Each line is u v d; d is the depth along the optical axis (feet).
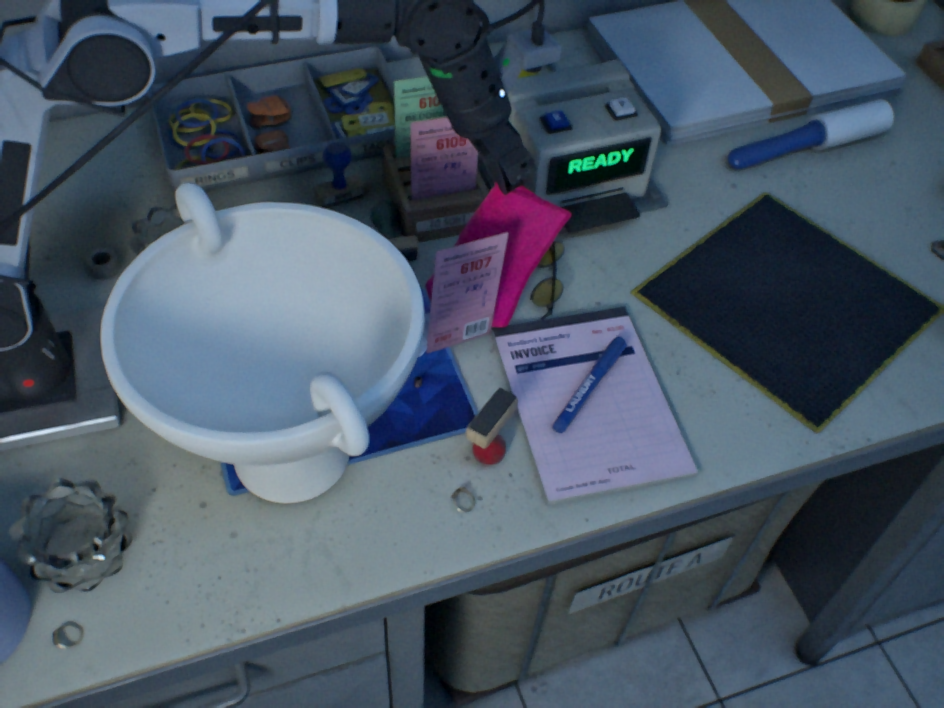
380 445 3.131
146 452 3.091
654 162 4.042
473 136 2.854
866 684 5.746
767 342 3.459
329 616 2.796
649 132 3.595
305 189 3.858
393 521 2.976
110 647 2.702
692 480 3.109
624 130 3.571
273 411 2.735
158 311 2.726
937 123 4.277
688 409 3.278
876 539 4.799
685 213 3.862
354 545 2.922
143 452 3.090
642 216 3.842
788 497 4.518
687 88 4.198
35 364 3.014
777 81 4.250
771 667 5.787
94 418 3.092
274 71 4.155
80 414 3.099
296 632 2.770
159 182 3.849
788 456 3.179
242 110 4.119
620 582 4.481
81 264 3.567
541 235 3.316
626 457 3.118
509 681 5.118
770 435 3.227
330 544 2.921
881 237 3.824
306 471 2.912
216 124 4.057
